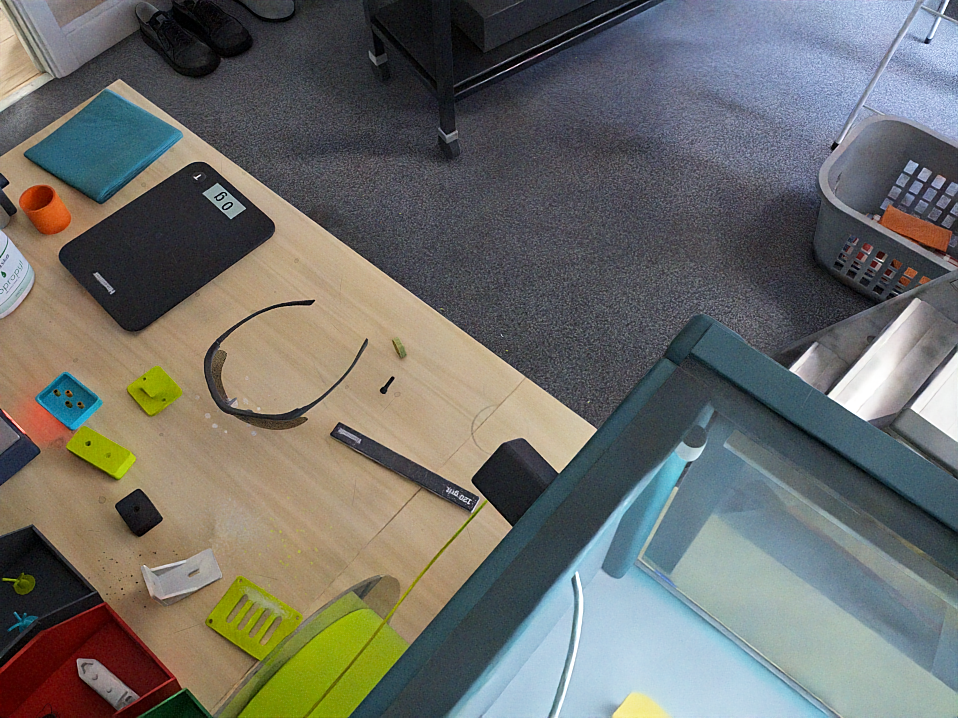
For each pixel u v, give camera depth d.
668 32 2.421
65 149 1.110
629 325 1.918
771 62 2.353
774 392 0.396
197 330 0.977
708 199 2.104
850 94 2.287
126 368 0.952
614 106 2.272
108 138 1.120
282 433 0.909
